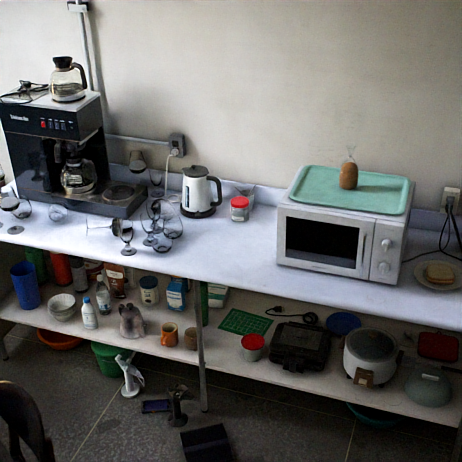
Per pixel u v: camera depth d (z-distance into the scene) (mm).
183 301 3427
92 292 3607
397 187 2745
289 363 2991
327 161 3025
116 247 2948
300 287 2672
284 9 2726
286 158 3089
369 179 2810
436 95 2700
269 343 3230
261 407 3305
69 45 3166
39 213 3217
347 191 2724
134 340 3268
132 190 3230
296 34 2764
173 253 2898
